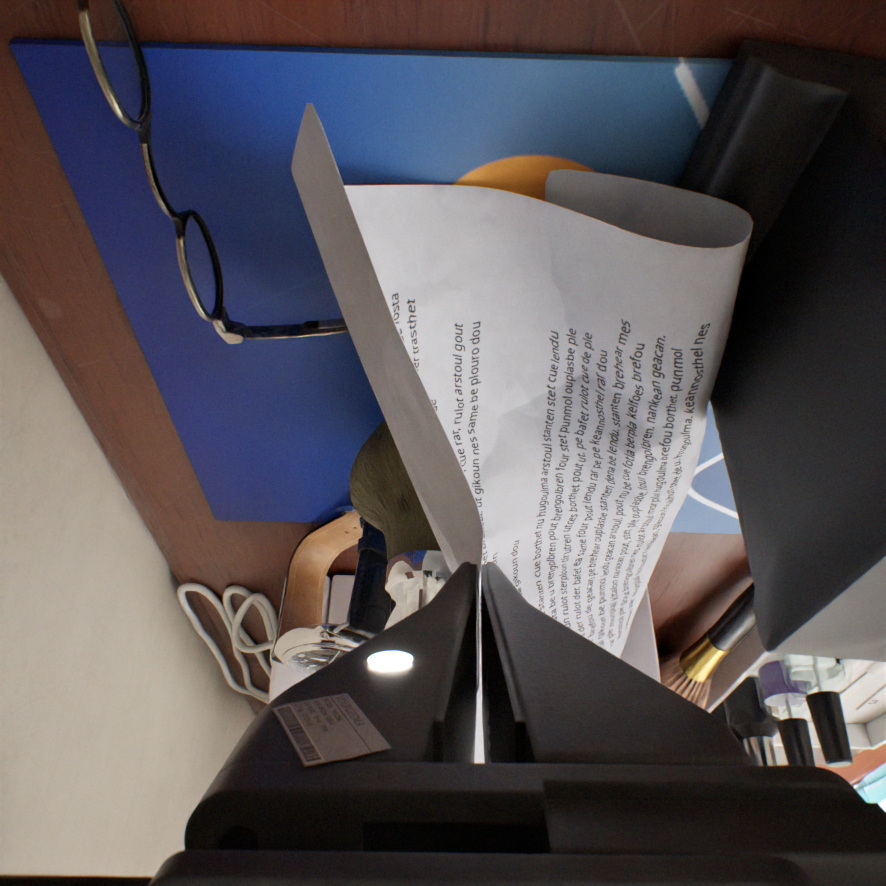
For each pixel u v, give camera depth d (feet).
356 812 0.225
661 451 0.779
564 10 0.603
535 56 0.626
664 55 0.630
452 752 0.309
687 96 0.647
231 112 0.665
